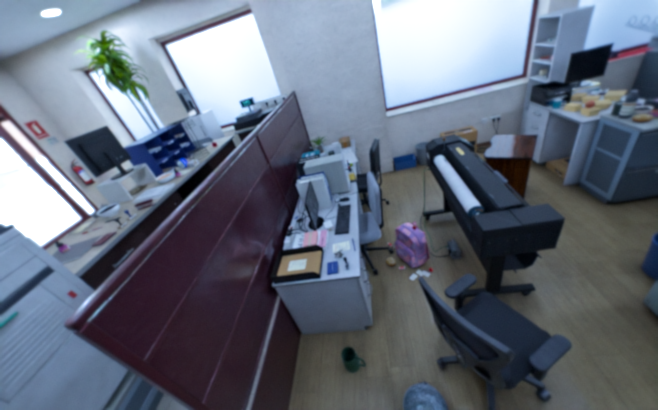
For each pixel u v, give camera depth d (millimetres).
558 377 1654
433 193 3631
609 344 1723
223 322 1435
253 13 3528
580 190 2935
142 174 2465
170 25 3680
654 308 1758
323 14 3279
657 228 2310
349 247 2095
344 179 2737
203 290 1328
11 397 1050
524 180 2718
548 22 3291
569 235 2491
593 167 2751
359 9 3223
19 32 3293
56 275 1257
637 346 1676
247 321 1659
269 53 3793
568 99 2942
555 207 2826
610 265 2151
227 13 3735
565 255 2331
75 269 1451
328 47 3484
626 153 2361
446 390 1753
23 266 1150
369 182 2499
